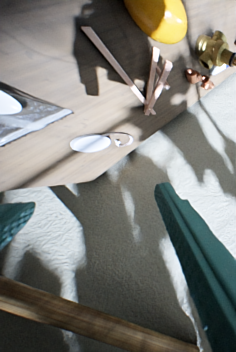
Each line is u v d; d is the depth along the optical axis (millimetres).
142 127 273
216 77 380
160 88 181
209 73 333
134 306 214
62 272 222
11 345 186
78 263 229
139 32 149
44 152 159
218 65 247
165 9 108
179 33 130
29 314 156
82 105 155
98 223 256
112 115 197
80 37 116
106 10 117
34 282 214
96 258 234
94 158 229
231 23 264
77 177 229
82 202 268
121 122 220
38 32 98
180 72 247
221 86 457
